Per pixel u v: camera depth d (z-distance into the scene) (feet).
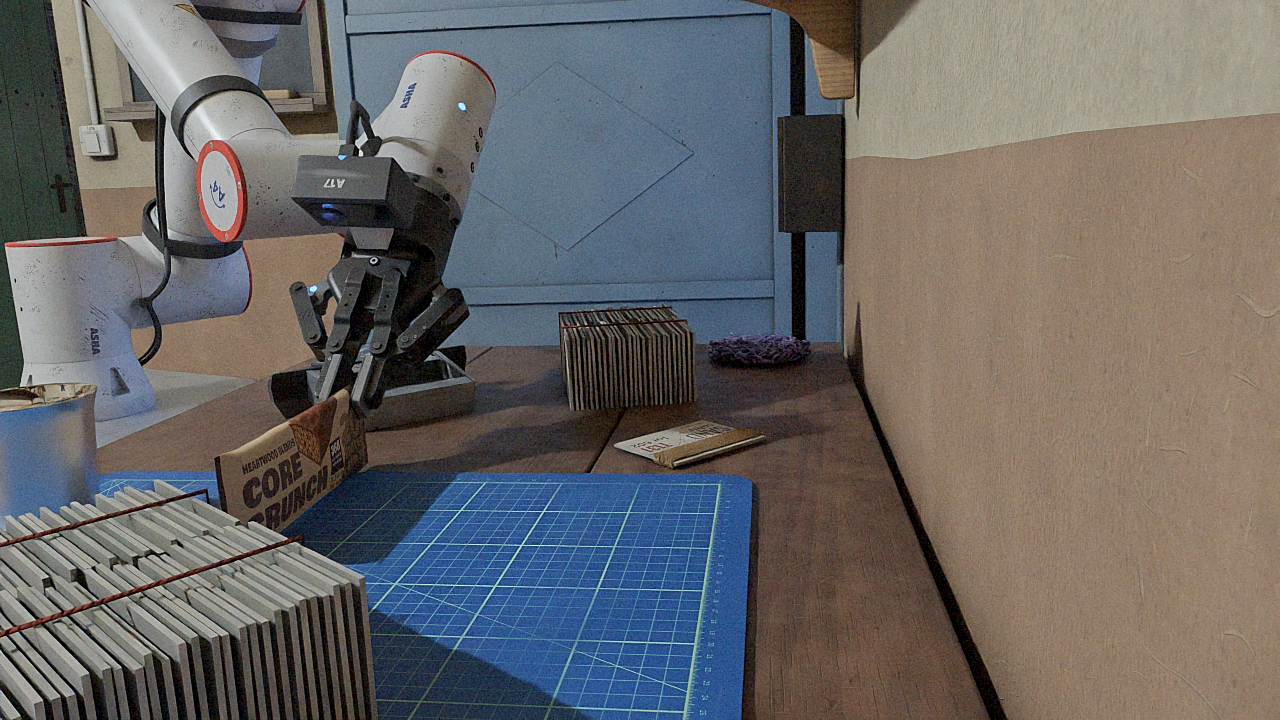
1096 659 0.831
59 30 7.792
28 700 0.826
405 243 2.212
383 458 2.221
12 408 1.820
